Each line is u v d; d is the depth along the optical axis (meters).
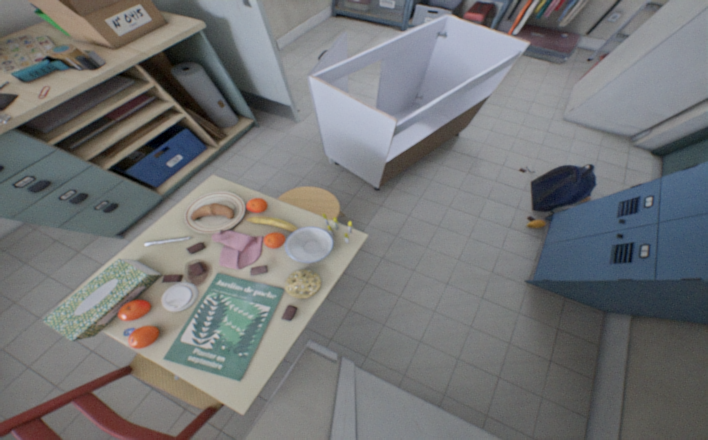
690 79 1.482
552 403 1.125
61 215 1.142
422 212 1.610
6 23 1.107
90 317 0.607
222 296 0.680
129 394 1.132
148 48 1.057
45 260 1.438
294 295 0.672
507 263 1.445
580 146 1.903
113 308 0.629
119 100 1.105
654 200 0.947
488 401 1.127
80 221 1.226
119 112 1.237
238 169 1.775
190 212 0.799
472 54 1.406
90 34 1.005
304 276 0.692
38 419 0.587
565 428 1.082
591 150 1.884
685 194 0.854
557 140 1.933
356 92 2.209
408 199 1.658
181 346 0.621
